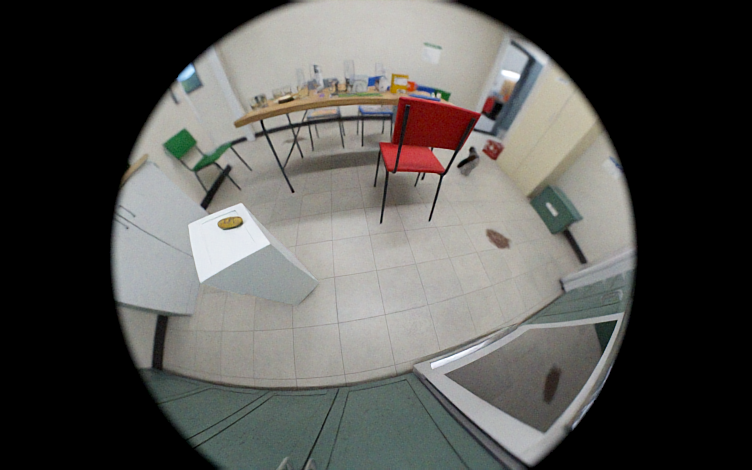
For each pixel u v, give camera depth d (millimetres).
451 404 311
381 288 904
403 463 158
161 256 510
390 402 401
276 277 523
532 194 1523
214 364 587
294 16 661
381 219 1092
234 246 366
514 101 1879
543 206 1302
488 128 3259
